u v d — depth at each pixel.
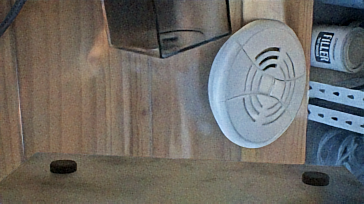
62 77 0.456
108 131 0.496
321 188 0.118
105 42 0.476
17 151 0.443
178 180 0.120
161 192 0.111
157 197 0.108
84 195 0.107
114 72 0.488
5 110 0.430
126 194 0.109
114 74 0.489
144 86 0.513
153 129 0.530
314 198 0.111
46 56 0.443
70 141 0.473
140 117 0.517
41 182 0.115
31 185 0.112
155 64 0.516
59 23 0.445
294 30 0.636
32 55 0.436
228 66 0.532
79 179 0.118
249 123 0.563
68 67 0.458
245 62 0.542
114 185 0.114
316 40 1.276
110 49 0.481
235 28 0.574
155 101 0.524
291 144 0.674
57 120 0.461
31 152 0.451
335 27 1.267
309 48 0.660
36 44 0.436
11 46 0.423
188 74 0.545
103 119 0.490
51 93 0.453
